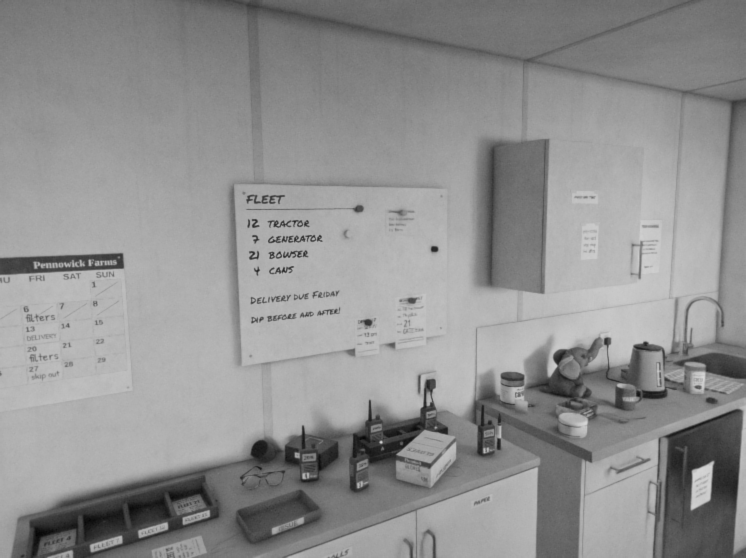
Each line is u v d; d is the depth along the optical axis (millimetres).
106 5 1444
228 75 1628
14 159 1373
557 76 2366
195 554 1282
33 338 1433
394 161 1969
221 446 1736
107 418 1550
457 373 2238
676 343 3082
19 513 1460
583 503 1859
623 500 1985
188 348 1649
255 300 1718
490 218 2245
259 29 1663
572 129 2452
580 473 1840
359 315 1928
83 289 1482
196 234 1626
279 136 1731
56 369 1468
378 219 1928
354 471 1552
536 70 2296
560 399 2307
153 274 1574
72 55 1416
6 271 1387
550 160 1968
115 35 1462
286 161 1752
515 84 2241
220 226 1662
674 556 2141
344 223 1858
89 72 1439
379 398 2043
